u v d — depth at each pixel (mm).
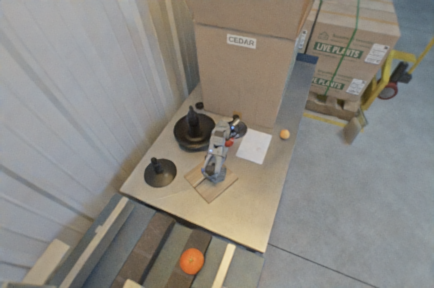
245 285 691
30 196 668
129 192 888
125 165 1072
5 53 500
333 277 1218
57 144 701
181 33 1166
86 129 767
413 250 1286
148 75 1022
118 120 930
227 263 638
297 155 1710
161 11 964
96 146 841
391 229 1363
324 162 1667
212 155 765
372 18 1525
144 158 984
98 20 698
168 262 785
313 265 1257
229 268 720
